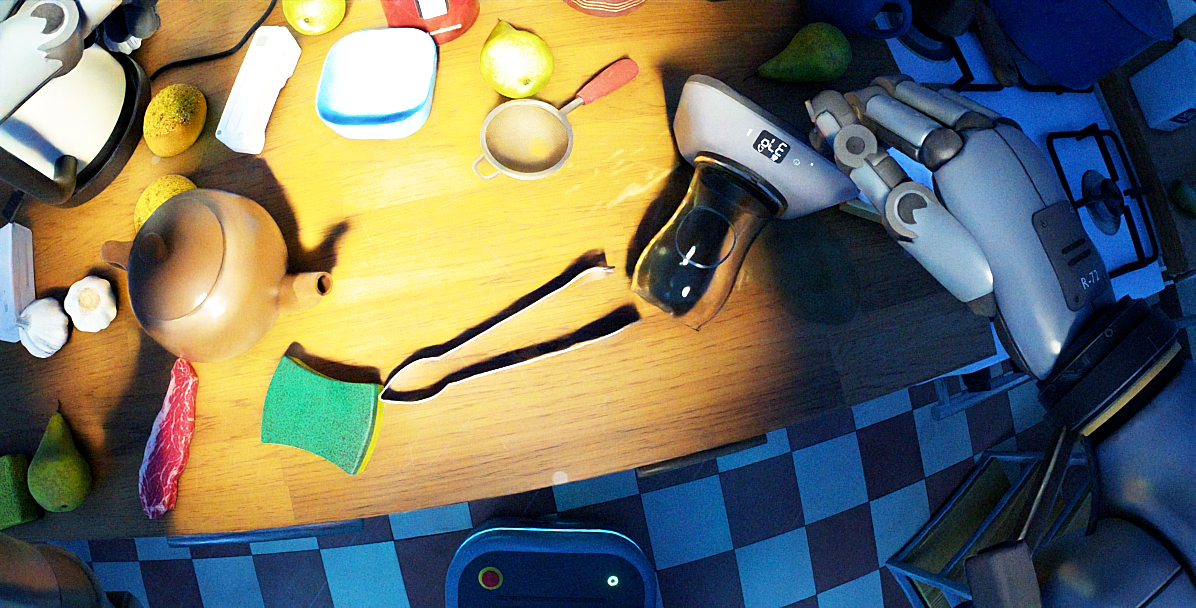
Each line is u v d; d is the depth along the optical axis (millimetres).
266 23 465
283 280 362
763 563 1242
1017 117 573
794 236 452
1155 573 96
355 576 1168
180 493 370
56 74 122
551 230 439
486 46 417
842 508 1282
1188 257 506
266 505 376
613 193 449
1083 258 154
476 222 436
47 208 409
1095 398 136
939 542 1213
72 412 372
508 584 967
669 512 1257
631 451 407
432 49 424
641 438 410
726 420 417
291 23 430
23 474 338
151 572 1107
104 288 373
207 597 1112
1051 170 171
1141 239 559
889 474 1308
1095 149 582
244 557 1149
